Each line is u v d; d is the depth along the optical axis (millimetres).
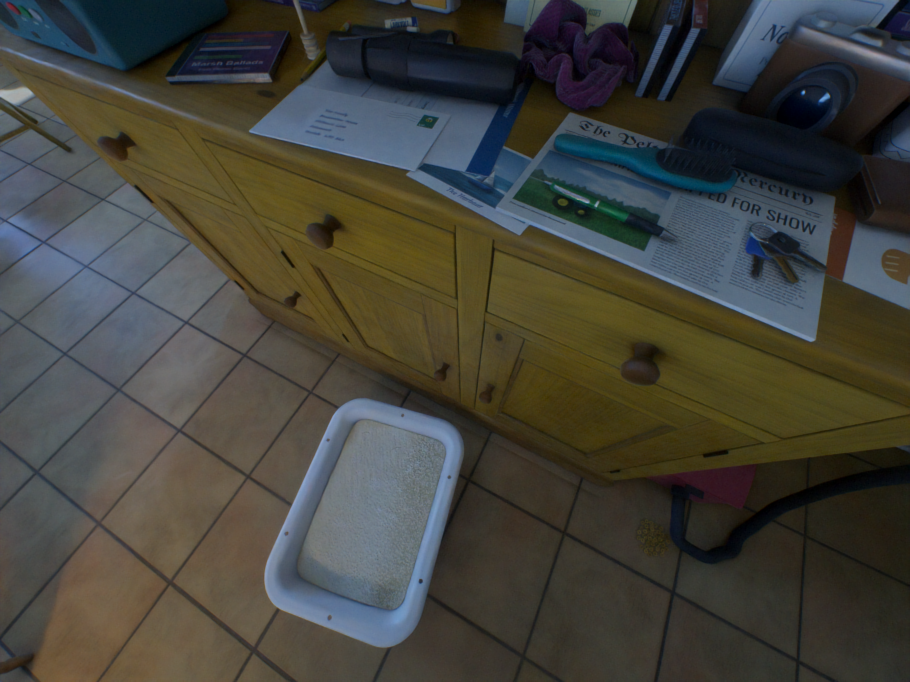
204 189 625
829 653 883
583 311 393
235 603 951
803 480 1076
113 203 1708
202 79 428
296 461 1124
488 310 498
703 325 324
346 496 985
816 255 287
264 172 473
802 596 942
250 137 385
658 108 396
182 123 431
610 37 390
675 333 351
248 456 1134
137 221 1646
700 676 868
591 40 392
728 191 324
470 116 391
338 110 397
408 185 340
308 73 434
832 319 263
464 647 901
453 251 417
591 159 345
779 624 913
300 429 1173
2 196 1745
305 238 593
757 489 1067
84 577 982
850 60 309
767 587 951
